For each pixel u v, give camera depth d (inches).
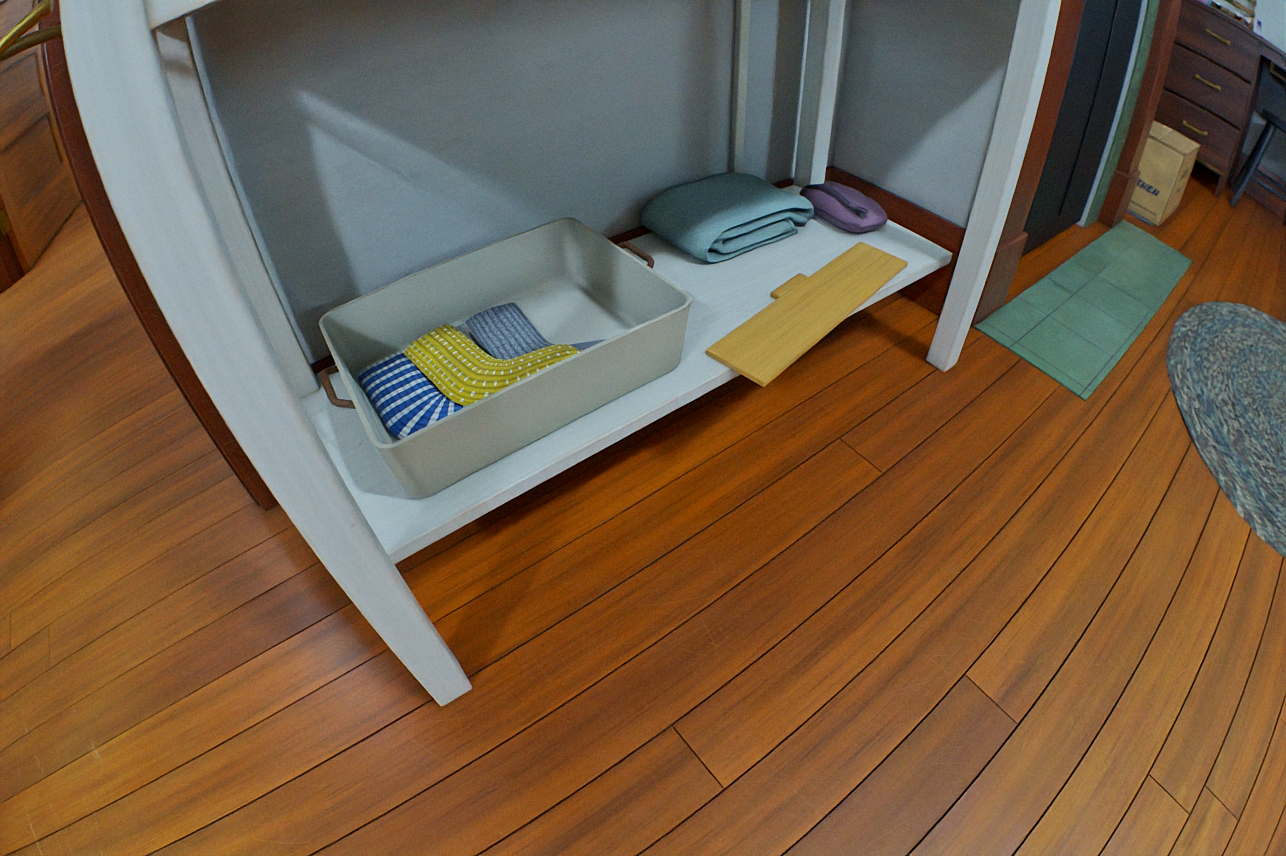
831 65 33.19
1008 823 18.86
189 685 22.53
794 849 19.08
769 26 32.18
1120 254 49.56
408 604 18.11
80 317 46.73
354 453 23.08
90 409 36.27
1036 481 30.53
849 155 41.69
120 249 17.95
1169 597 24.88
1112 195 52.01
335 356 22.08
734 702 23.15
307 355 27.34
